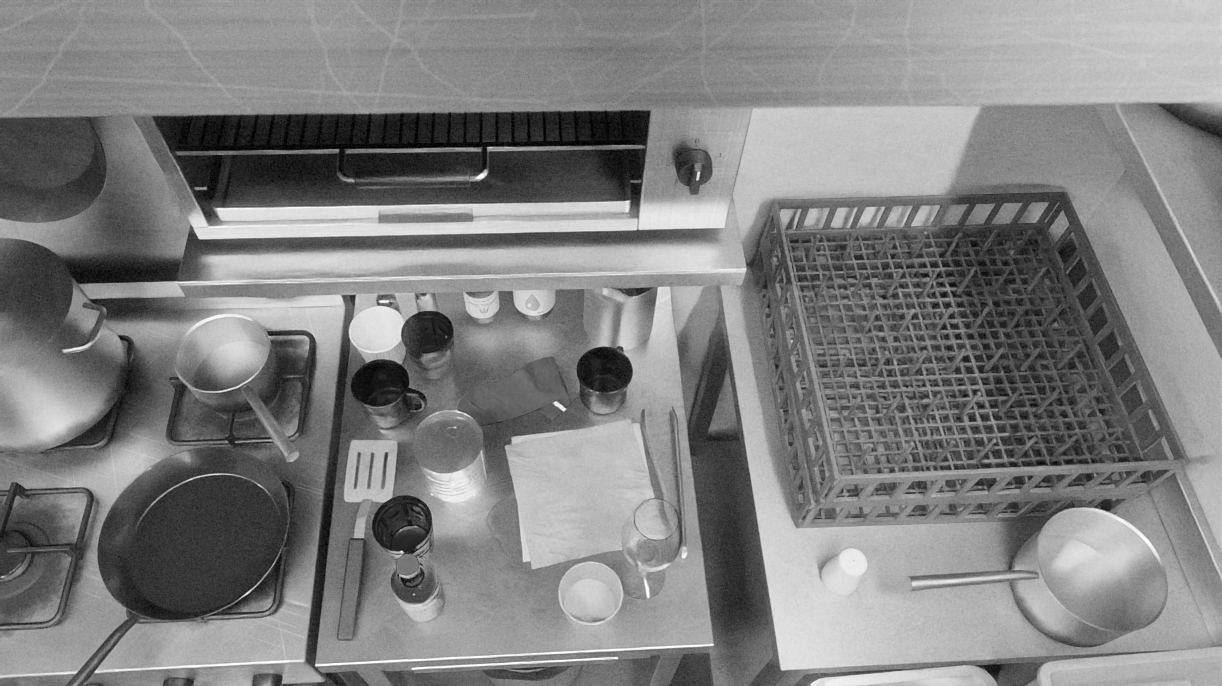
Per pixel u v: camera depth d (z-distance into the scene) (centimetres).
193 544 128.6
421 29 22.8
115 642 116.7
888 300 146.1
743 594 201.5
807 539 135.1
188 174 89.6
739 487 215.4
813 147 139.5
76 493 136.9
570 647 125.3
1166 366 140.0
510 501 136.5
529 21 22.8
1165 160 96.2
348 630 123.7
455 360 149.5
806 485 129.7
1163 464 121.8
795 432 134.9
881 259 165.5
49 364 124.8
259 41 22.9
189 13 22.0
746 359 151.9
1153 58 25.1
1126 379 146.3
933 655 126.6
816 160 142.1
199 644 125.7
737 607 199.8
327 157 100.4
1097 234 156.3
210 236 96.0
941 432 133.4
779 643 126.7
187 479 133.7
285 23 22.4
